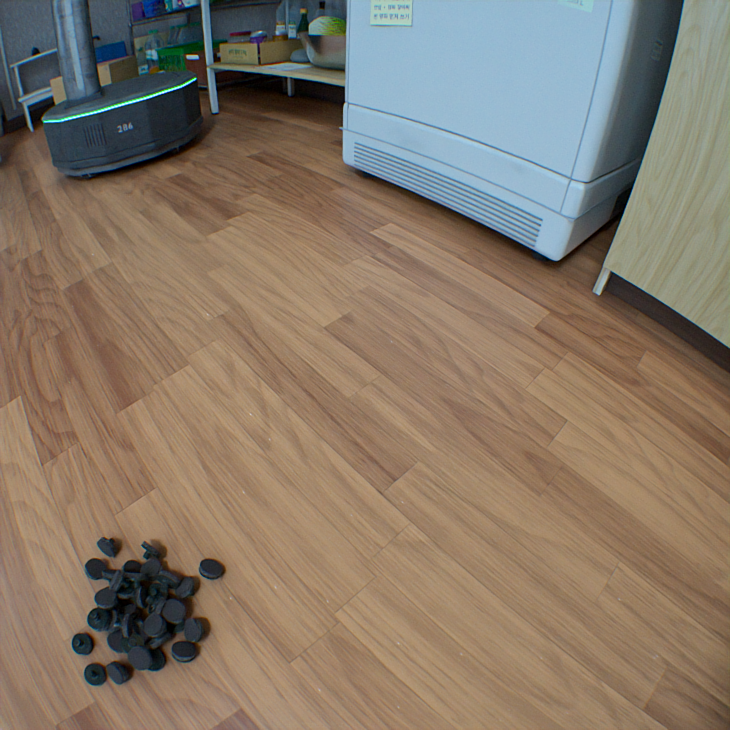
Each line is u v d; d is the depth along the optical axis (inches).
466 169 32.51
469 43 25.52
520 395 23.53
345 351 25.45
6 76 69.76
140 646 12.82
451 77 28.40
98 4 75.42
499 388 23.84
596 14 17.97
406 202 39.67
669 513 18.14
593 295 30.74
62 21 31.61
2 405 21.24
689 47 15.45
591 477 19.83
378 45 31.07
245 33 68.36
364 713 12.60
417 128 33.68
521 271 32.29
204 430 21.19
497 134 28.63
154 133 44.20
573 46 20.48
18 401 21.57
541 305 29.39
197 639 13.67
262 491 19.05
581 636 14.38
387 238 34.65
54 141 41.17
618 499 18.89
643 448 21.01
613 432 21.79
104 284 29.79
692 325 26.47
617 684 12.64
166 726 11.42
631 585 15.74
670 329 28.15
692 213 21.29
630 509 18.46
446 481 19.75
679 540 17.03
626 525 17.87
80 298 28.59
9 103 75.58
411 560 17.06
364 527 18.07
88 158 42.40
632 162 33.36
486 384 24.02
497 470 20.18
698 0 13.00
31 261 32.64
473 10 23.53
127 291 29.14
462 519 18.40
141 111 41.20
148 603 14.07
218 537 17.34
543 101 24.45
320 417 22.10
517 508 18.75
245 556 16.84
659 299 26.15
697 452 20.69
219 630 14.53
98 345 25.16
